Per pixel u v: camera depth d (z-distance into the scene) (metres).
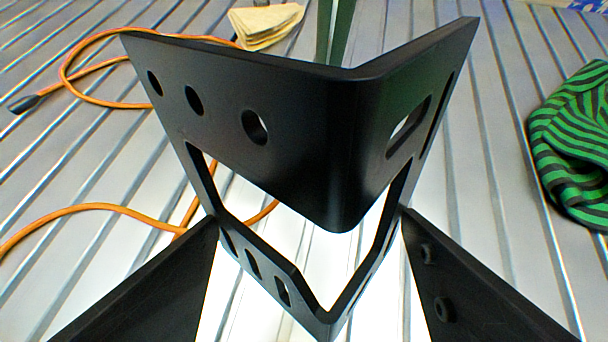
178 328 0.068
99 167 0.246
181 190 0.245
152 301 0.058
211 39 0.355
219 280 0.195
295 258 0.205
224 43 0.353
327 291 0.193
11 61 0.325
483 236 0.219
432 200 0.236
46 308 0.182
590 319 0.187
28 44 0.344
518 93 0.319
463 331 0.056
